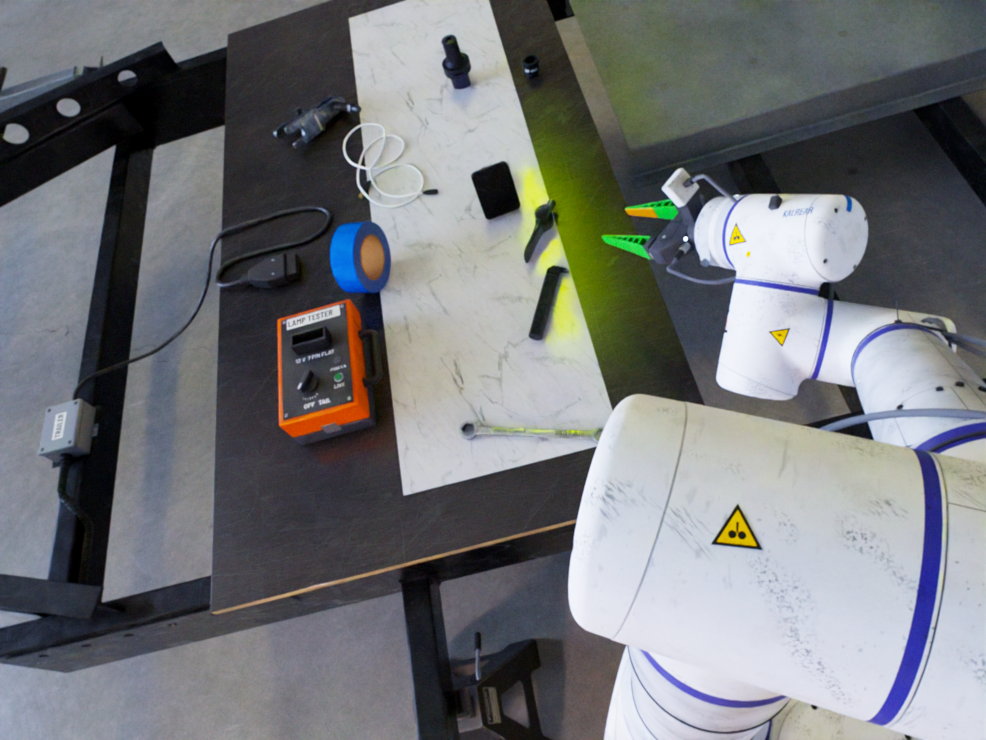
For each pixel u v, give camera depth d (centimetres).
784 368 84.1
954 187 187.7
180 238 239.2
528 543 116.0
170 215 246.2
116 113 189.4
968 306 170.4
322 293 137.4
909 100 148.4
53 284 240.9
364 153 154.3
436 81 161.7
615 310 121.6
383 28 176.2
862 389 68.0
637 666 50.7
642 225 202.4
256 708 157.6
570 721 143.7
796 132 150.5
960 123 143.1
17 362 226.0
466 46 165.9
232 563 113.2
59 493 138.1
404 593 119.5
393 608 162.5
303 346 118.1
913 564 28.7
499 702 132.4
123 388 163.3
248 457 122.5
